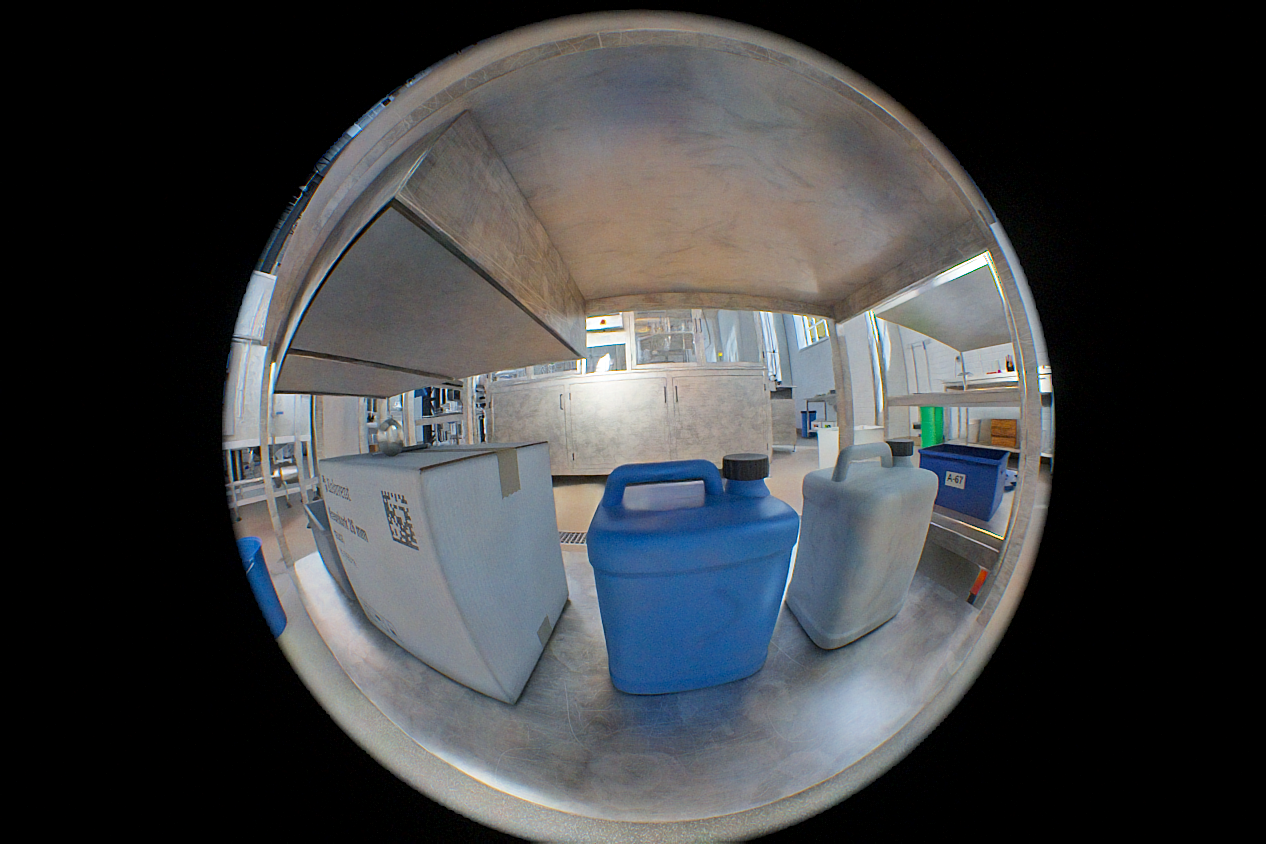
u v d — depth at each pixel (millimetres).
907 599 201
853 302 449
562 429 2068
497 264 204
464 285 214
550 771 72
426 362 437
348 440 1447
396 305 191
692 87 68
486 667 158
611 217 302
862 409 2753
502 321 338
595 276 486
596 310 595
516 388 2079
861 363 2651
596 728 151
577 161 180
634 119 120
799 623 289
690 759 99
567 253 387
